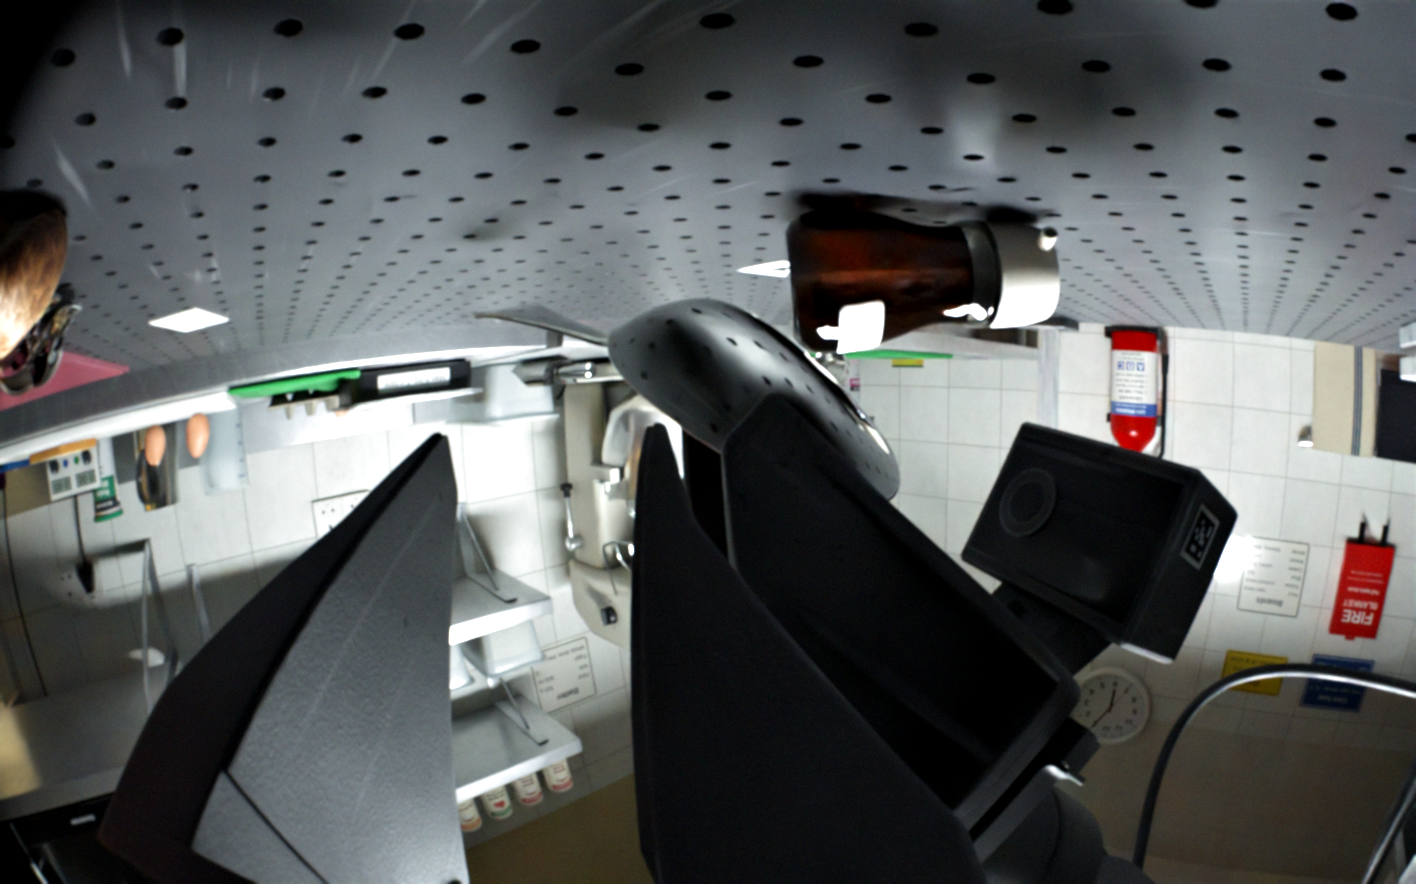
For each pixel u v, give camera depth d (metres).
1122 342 1.732
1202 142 0.123
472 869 1.212
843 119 0.136
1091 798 2.162
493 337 0.601
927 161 0.170
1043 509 0.169
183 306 0.129
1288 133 0.100
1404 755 1.394
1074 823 0.184
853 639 0.115
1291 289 0.297
